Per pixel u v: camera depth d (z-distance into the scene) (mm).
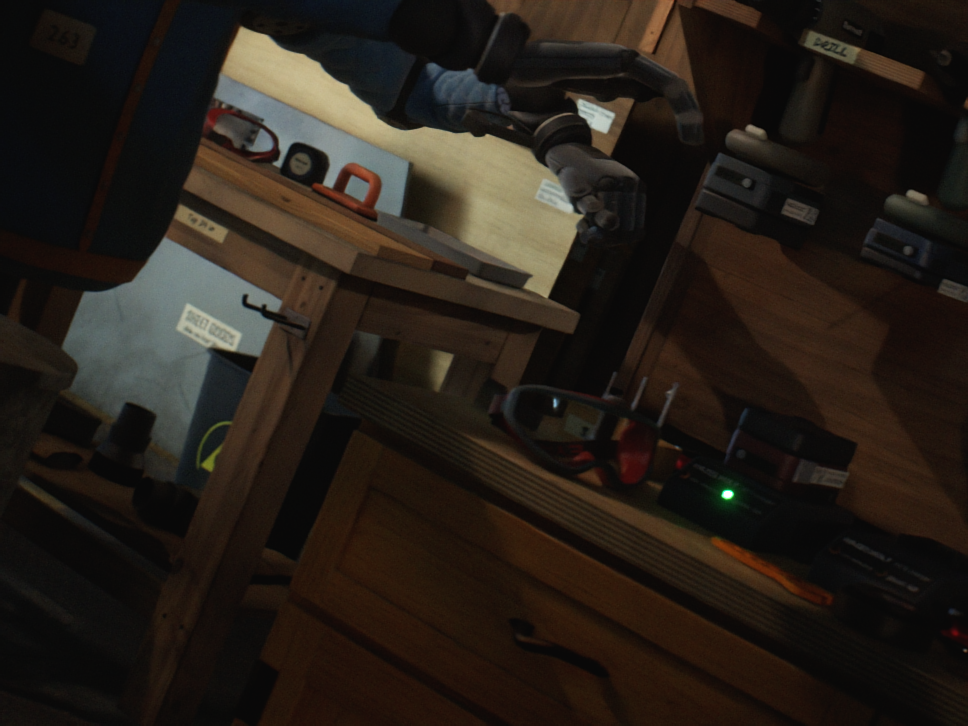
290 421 3896
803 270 2637
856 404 2566
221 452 3918
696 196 2745
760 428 2319
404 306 4033
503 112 2720
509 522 2200
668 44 6206
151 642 3895
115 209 2512
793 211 2515
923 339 2547
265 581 4172
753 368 2637
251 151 4657
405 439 2279
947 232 2383
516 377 4329
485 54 2187
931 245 2361
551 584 2162
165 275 6180
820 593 2118
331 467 5433
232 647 4635
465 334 4180
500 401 2276
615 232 2589
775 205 2484
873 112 2643
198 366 6054
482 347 4227
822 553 2211
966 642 2103
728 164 2491
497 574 2200
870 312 2585
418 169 6145
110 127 2479
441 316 4115
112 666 4190
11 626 4162
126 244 2541
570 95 5991
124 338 6199
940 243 2437
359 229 3986
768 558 2244
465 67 2198
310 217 3966
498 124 2783
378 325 3995
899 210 2380
